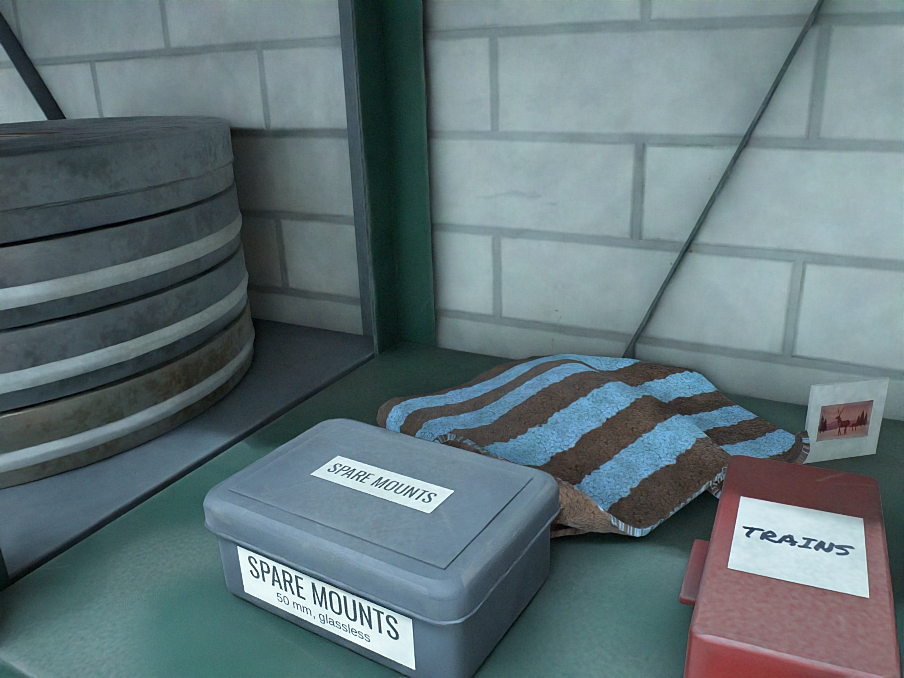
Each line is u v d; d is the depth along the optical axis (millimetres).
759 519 290
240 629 327
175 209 496
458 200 609
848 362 508
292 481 338
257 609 339
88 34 744
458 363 608
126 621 333
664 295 555
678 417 432
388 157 609
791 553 269
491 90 566
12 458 438
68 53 766
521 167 575
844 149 469
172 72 708
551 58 537
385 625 292
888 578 254
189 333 513
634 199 542
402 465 348
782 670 224
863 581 252
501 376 517
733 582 256
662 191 531
